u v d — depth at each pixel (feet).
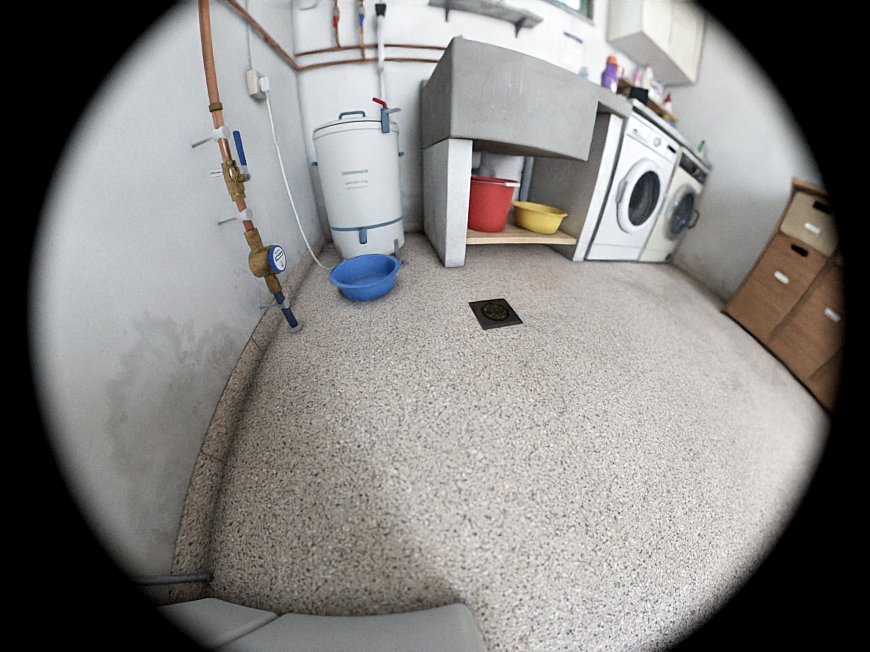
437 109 1.955
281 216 2.158
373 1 1.286
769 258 1.225
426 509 0.870
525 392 1.445
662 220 3.030
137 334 0.501
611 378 1.478
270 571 0.485
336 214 2.401
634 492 0.776
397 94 2.517
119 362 0.385
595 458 1.005
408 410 1.349
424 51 2.057
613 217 2.884
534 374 1.568
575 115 1.674
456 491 0.947
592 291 2.593
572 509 0.796
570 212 3.150
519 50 2.118
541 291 2.539
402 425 1.262
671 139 1.900
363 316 2.122
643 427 1.096
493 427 1.248
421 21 1.665
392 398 1.417
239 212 1.122
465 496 0.924
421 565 0.640
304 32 1.396
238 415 1.149
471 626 0.319
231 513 0.655
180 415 0.673
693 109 1.906
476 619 0.420
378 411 1.333
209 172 0.929
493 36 1.931
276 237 2.060
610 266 3.379
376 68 2.136
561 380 1.508
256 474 0.882
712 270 2.877
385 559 0.653
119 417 0.326
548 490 0.905
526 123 1.735
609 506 0.757
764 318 1.418
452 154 1.987
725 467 0.636
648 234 3.327
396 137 2.150
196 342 0.907
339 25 1.472
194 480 0.597
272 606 0.345
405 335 1.915
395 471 1.031
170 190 0.640
